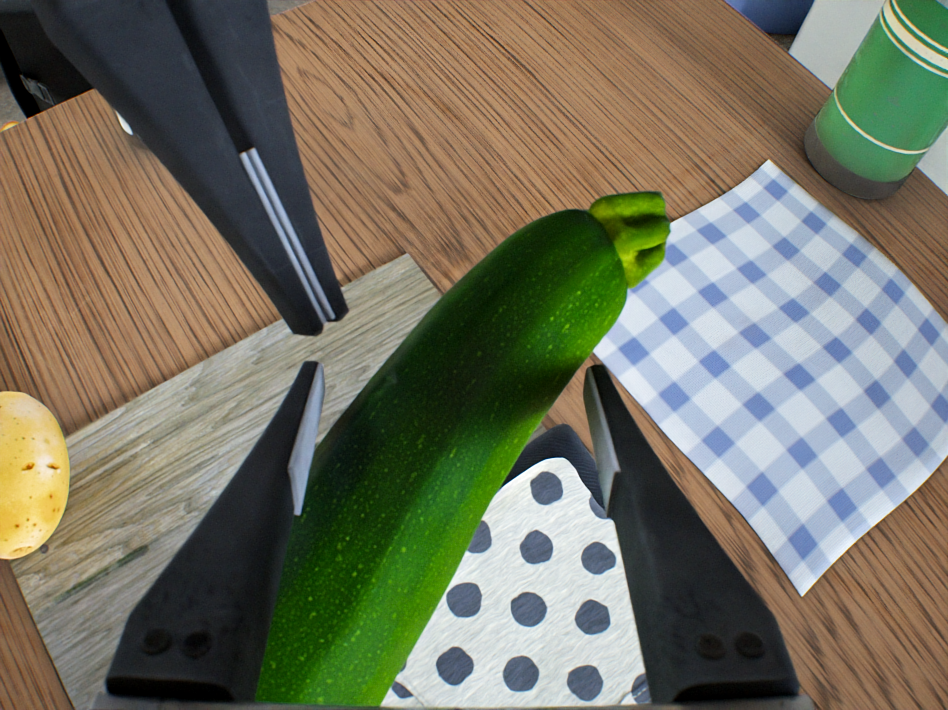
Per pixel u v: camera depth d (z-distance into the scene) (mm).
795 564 380
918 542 392
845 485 403
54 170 461
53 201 449
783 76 565
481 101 518
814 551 384
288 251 145
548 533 346
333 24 546
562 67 543
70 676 321
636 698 316
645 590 120
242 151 142
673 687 103
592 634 327
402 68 528
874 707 348
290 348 412
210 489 370
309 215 146
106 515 359
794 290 464
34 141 471
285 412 153
